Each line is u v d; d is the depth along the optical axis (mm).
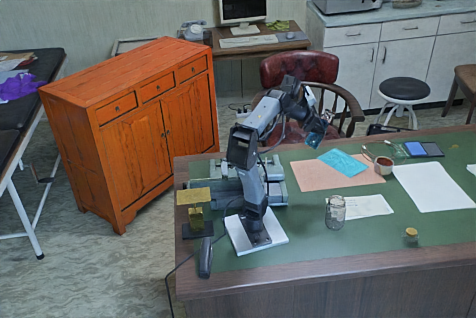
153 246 2654
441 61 3537
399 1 3407
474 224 1619
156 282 2430
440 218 1650
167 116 2748
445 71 3592
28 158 3518
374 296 1603
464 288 1635
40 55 3325
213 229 1640
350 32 3300
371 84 3571
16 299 2396
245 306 1542
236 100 4120
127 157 2583
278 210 1725
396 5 3366
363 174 1888
